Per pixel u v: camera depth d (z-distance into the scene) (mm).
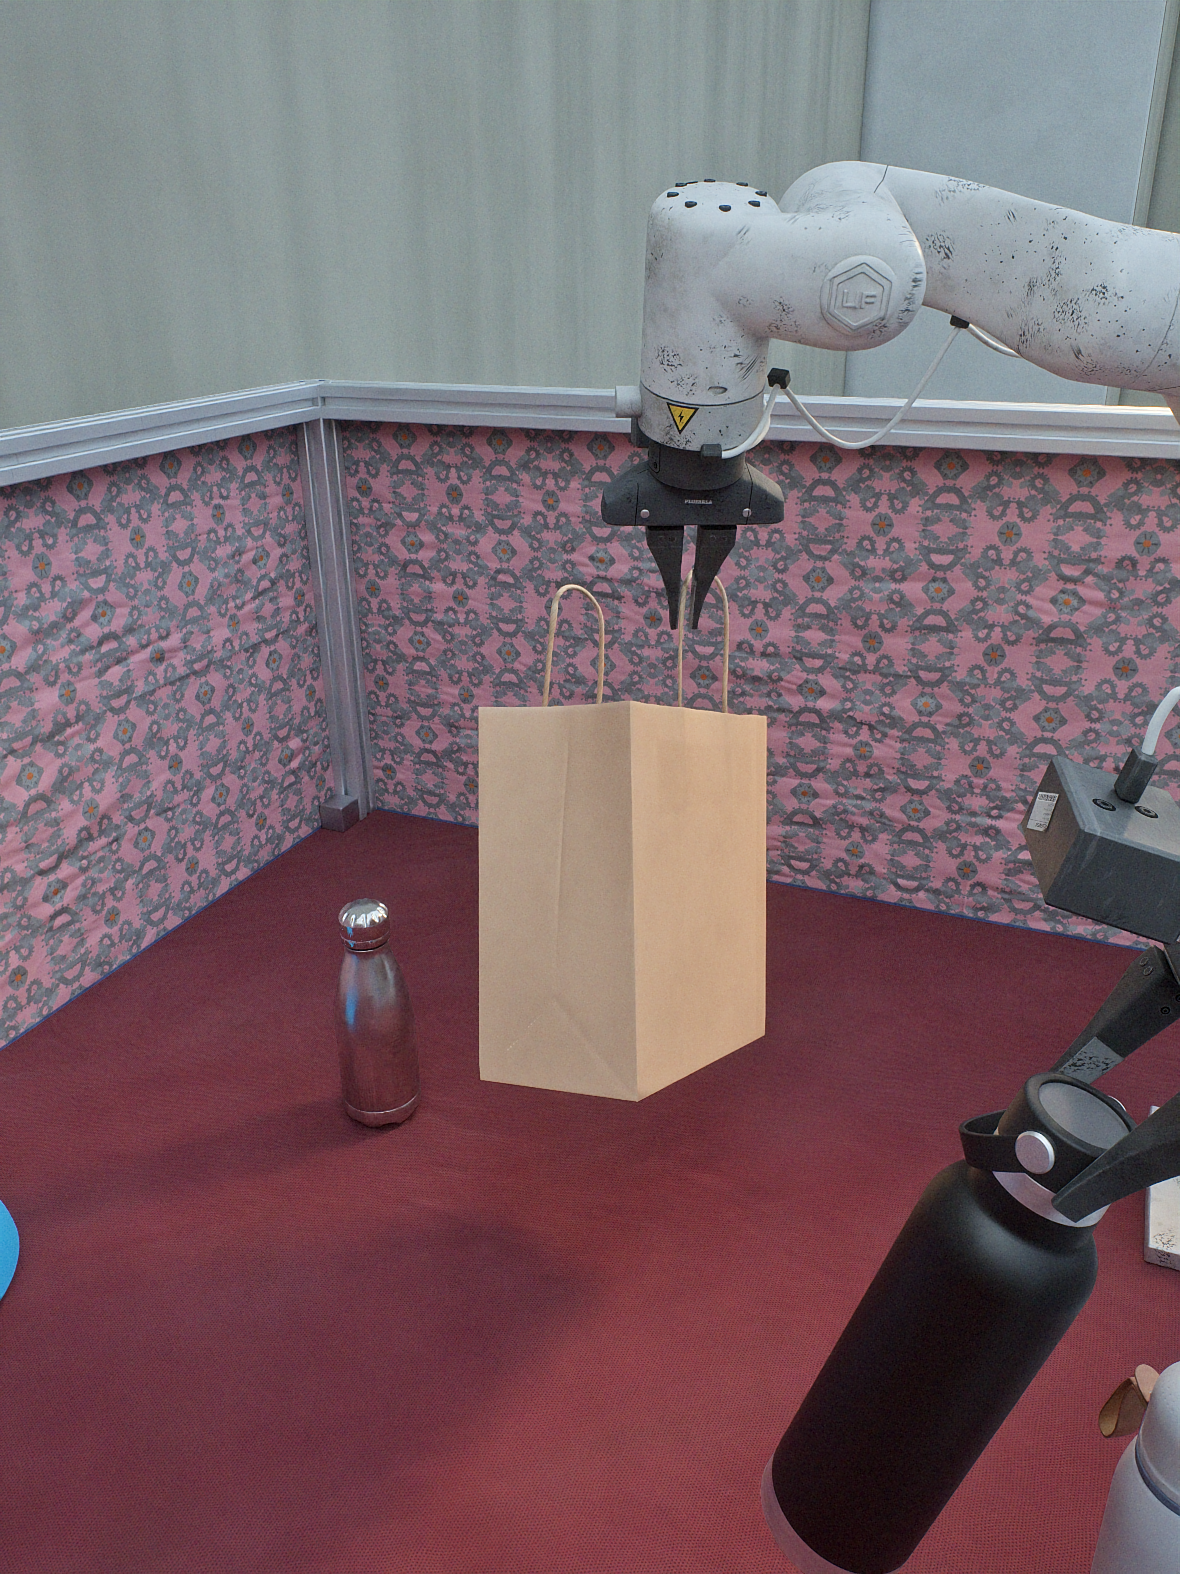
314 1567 724
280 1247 956
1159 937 412
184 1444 800
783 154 3315
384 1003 1031
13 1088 1143
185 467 1309
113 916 1312
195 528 1338
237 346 1491
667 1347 865
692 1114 1096
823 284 642
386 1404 825
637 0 2351
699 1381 839
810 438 1231
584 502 1399
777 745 1419
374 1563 726
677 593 819
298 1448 796
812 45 3400
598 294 2395
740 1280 920
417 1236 965
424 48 1746
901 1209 986
